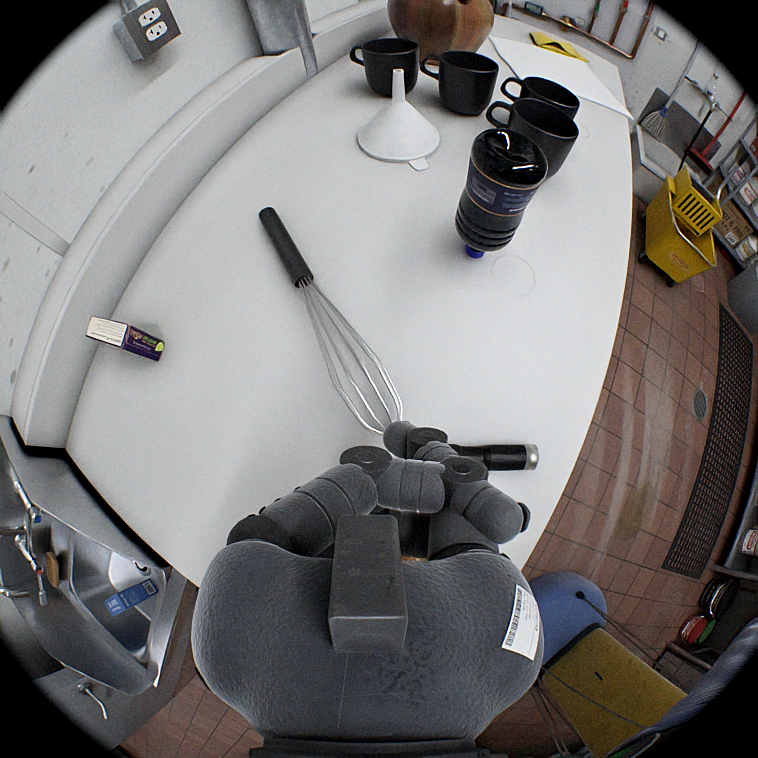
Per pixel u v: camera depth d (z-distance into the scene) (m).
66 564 0.357
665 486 1.125
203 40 0.253
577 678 0.649
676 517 1.087
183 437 0.335
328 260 0.363
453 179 0.379
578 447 0.316
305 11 0.283
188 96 0.333
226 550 0.085
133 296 0.371
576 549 1.113
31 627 0.155
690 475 1.119
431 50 0.399
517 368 0.334
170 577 0.359
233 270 0.367
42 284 0.277
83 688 0.169
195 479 0.326
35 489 0.219
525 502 0.309
